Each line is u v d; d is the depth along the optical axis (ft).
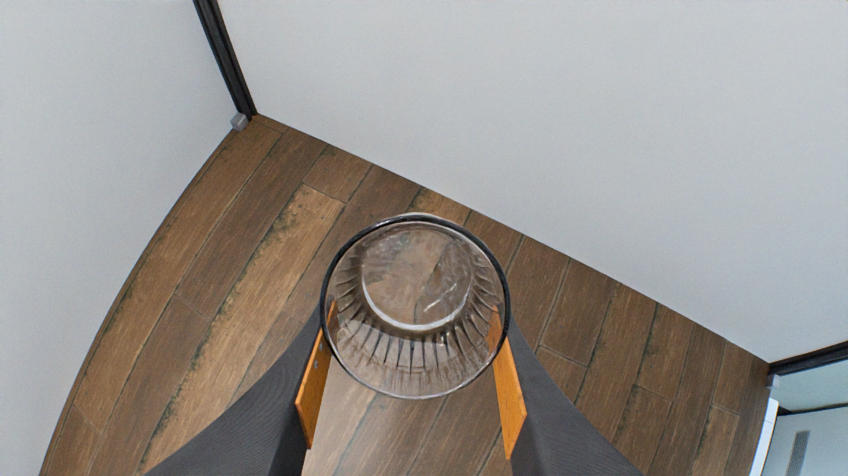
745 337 1.407
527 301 1.524
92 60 0.853
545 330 1.484
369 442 1.284
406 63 1.111
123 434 1.170
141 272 1.440
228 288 1.454
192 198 1.589
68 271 1.074
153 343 1.335
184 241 1.511
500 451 1.298
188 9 1.120
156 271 1.449
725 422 1.349
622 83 0.826
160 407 1.241
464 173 1.469
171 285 1.434
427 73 1.112
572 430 0.292
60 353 1.107
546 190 1.322
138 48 1.008
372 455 1.266
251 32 1.262
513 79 0.987
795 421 3.638
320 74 1.328
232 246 1.521
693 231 1.098
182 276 1.453
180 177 1.541
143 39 1.007
